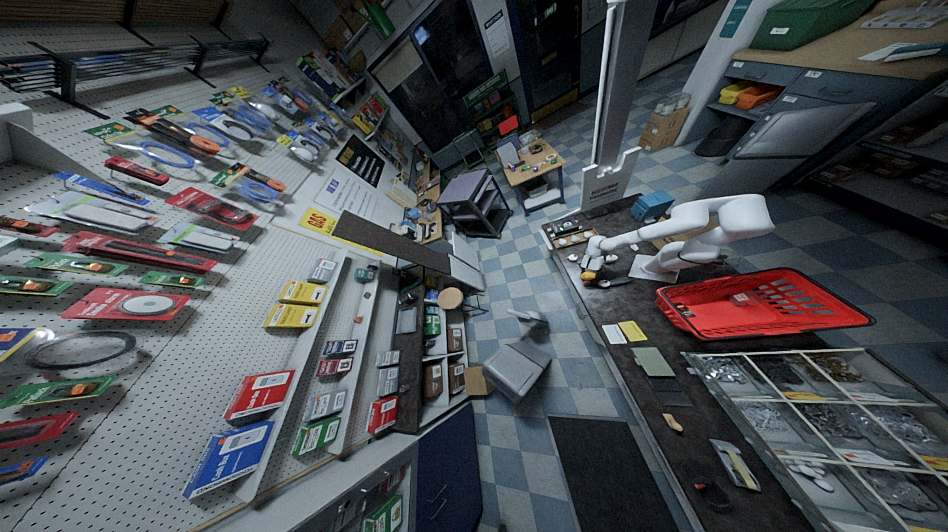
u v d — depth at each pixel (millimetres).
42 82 678
